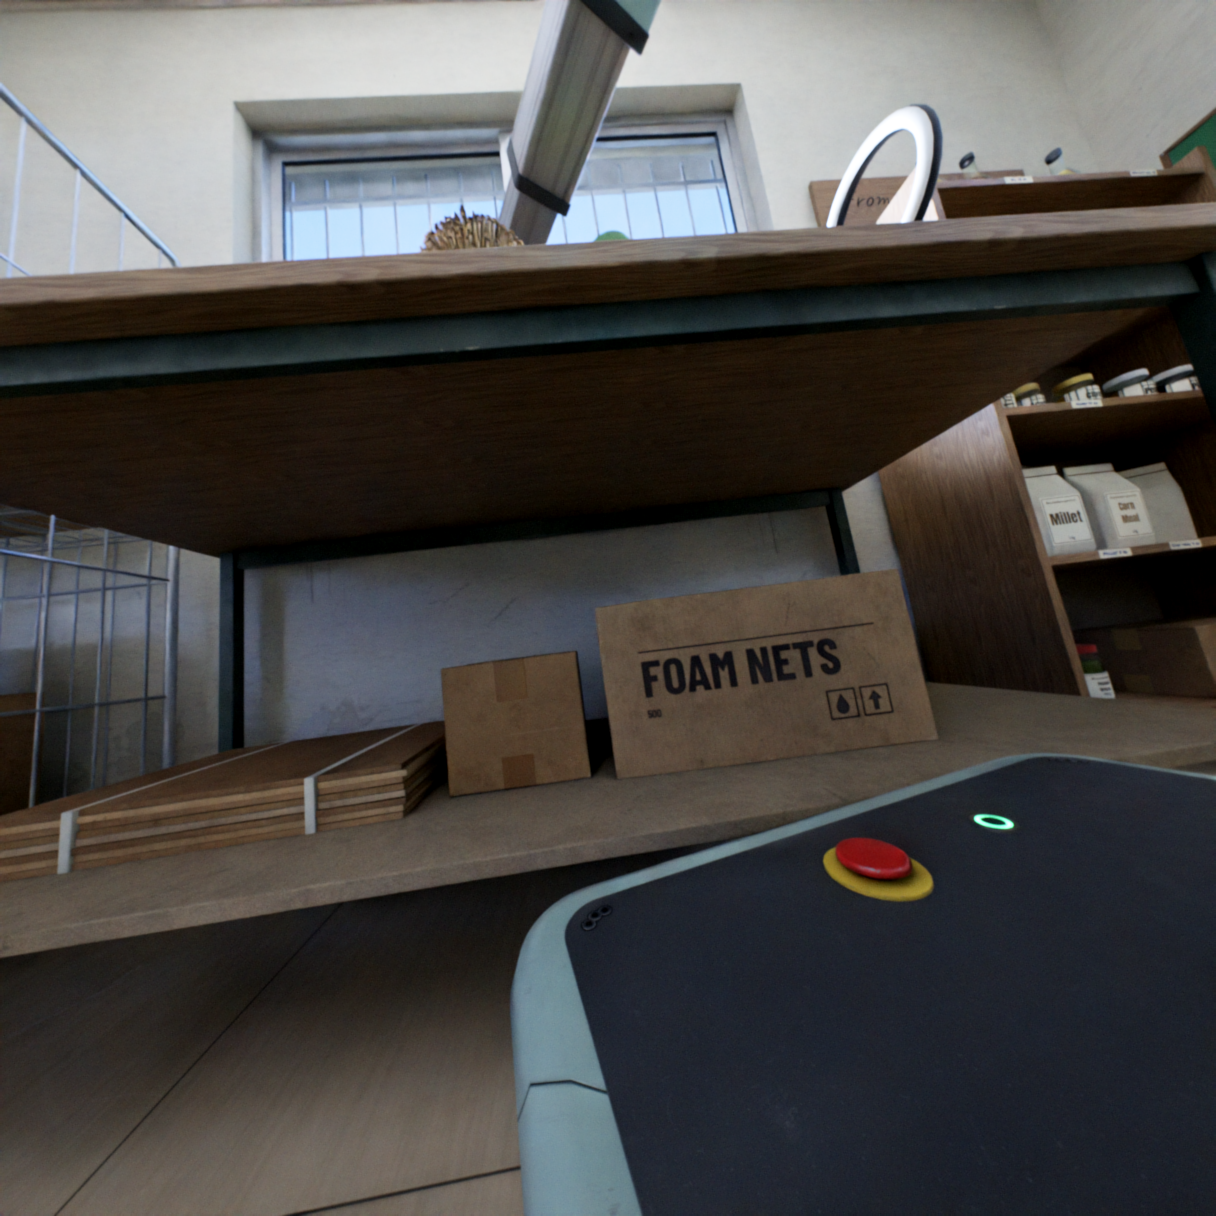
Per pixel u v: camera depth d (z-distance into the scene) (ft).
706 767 1.665
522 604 3.558
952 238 1.292
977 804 0.840
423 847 1.270
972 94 4.723
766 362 1.763
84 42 4.257
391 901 2.205
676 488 3.117
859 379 1.981
